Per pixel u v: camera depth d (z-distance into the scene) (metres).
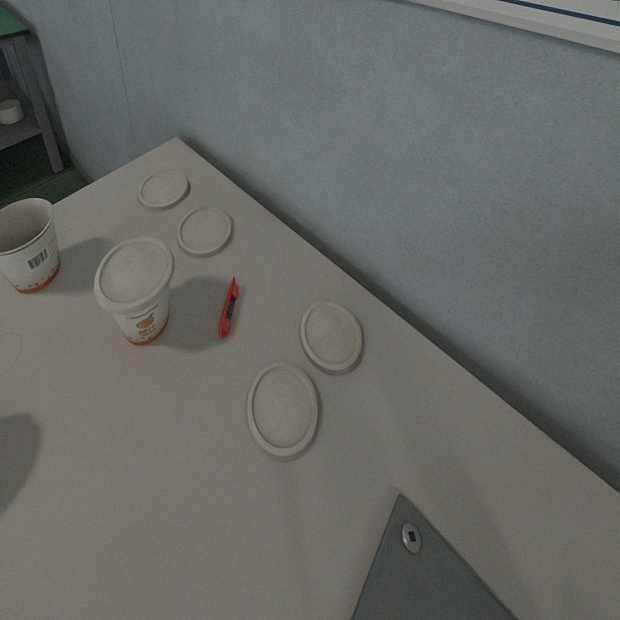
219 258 0.583
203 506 0.355
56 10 1.251
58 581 0.315
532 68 0.326
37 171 1.834
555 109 0.323
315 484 0.371
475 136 0.381
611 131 0.301
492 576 0.325
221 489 0.365
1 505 0.351
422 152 0.430
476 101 0.369
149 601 0.308
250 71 0.609
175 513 0.351
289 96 0.561
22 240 0.553
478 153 0.384
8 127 1.681
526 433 0.411
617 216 0.317
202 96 0.746
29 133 1.651
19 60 1.527
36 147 1.989
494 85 0.352
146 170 0.747
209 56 0.681
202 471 0.376
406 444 0.399
